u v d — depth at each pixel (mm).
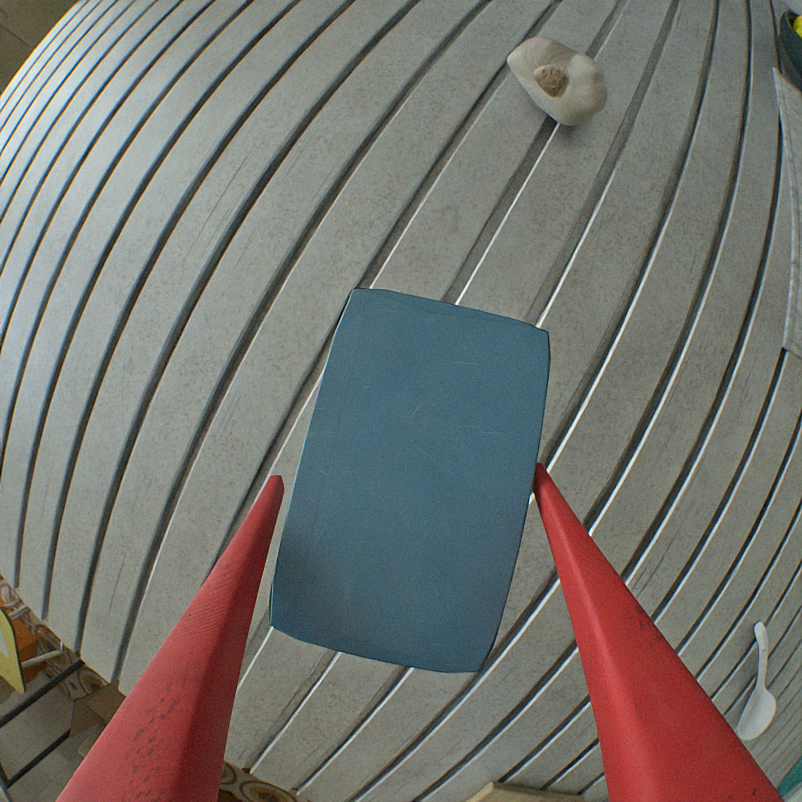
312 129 261
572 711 278
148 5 262
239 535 108
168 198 268
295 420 281
